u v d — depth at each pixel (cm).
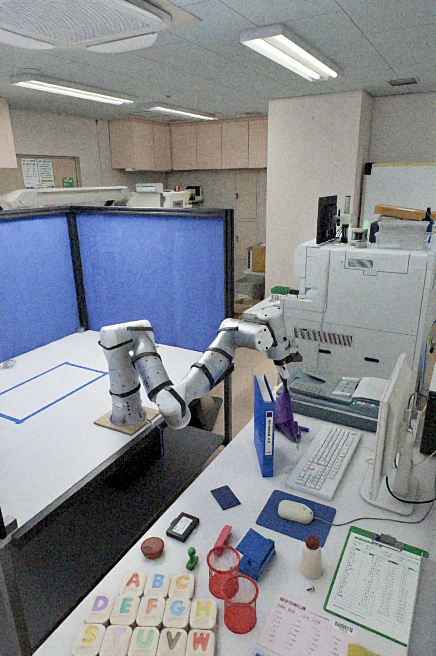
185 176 703.5
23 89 384.3
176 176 711.7
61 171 544.9
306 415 200.5
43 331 275.4
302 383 206.8
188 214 235.2
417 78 360.9
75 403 205.2
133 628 106.6
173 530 134.0
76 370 240.8
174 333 270.9
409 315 264.2
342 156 431.1
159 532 135.4
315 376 214.1
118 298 283.6
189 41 256.6
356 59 301.6
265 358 446.6
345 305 282.0
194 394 155.5
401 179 434.8
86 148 567.6
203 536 133.6
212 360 160.0
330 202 301.4
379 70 334.1
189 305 258.4
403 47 274.9
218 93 415.6
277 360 173.3
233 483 156.6
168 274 259.2
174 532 133.3
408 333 267.6
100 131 583.9
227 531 130.7
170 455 254.3
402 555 125.5
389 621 107.0
